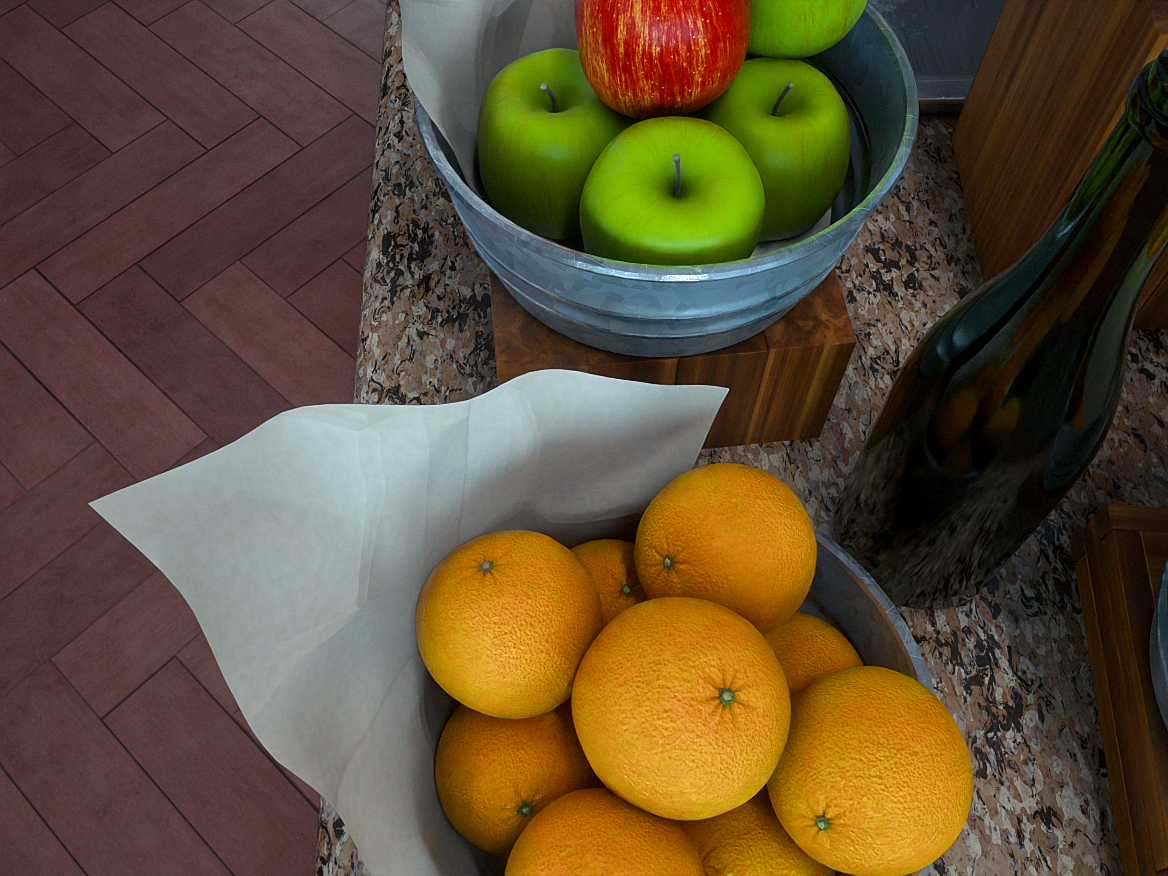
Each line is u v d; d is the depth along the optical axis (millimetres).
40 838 1338
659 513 405
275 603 337
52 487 1590
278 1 2153
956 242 642
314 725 349
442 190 662
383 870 355
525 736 396
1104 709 490
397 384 589
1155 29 435
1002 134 598
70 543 1544
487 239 452
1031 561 536
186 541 316
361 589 370
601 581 431
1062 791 479
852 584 440
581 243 492
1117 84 467
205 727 1410
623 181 405
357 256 1817
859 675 368
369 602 378
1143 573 486
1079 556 529
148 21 2122
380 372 593
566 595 375
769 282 431
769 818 385
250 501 335
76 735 1404
